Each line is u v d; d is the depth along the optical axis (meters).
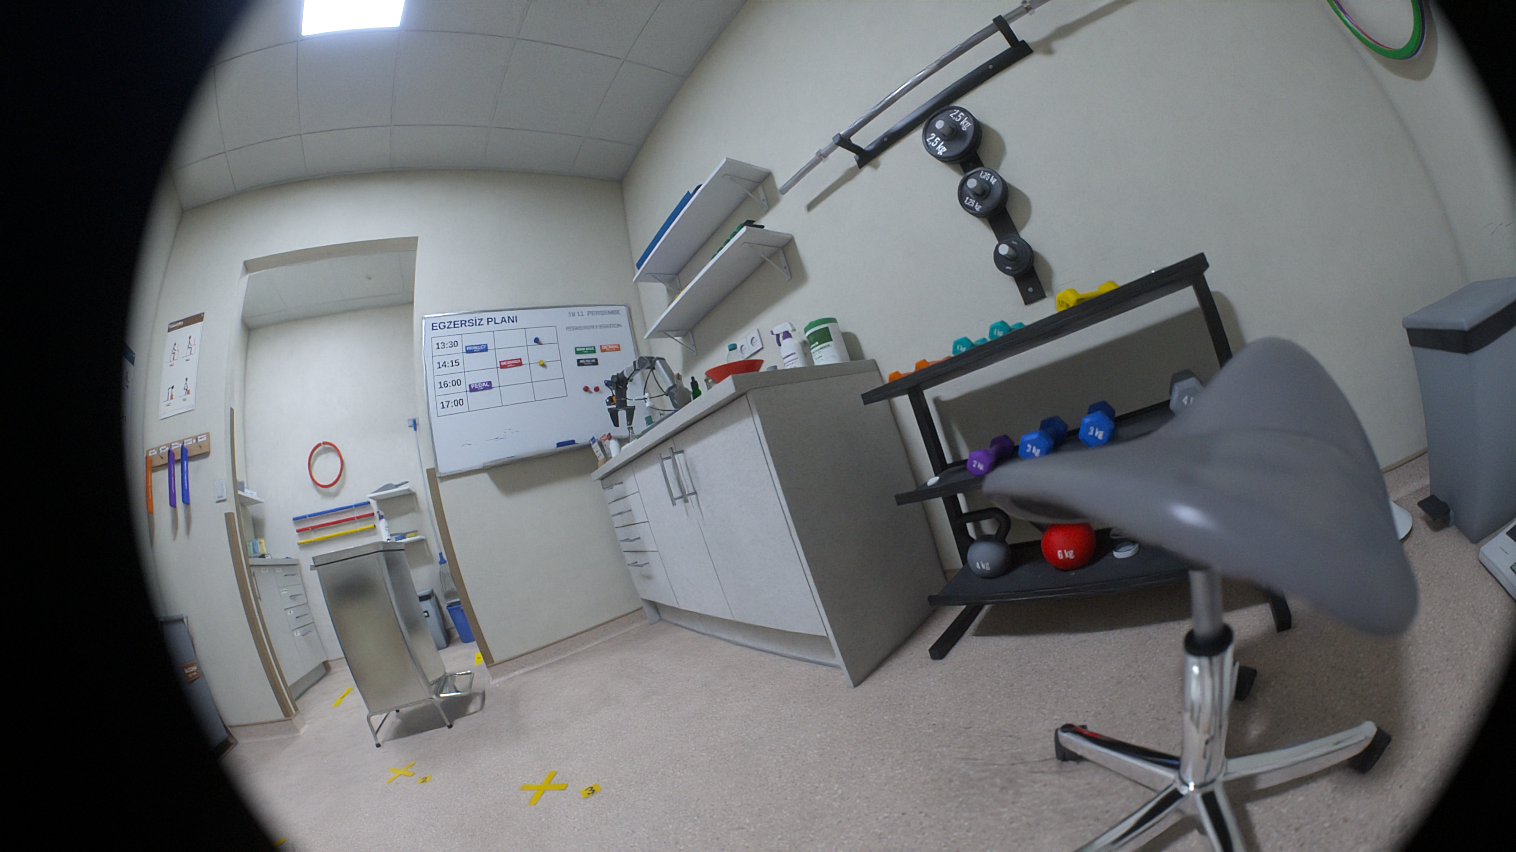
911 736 0.638
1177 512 0.132
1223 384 0.260
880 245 1.250
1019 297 1.006
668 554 1.414
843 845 0.402
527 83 1.368
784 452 0.957
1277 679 0.320
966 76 0.953
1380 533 0.081
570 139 1.890
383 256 1.723
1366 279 0.409
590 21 1.223
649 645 1.488
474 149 1.542
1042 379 1.000
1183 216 0.702
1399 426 0.375
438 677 0.912
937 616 1.125
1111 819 0.289
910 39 1.034
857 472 1.113
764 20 1.412
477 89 1.212
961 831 0.376
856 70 1.182
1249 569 0.099
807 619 0.939
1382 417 0.414
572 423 1.880
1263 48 0.417
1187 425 0.254
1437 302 0.222
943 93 1.010
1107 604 0.812
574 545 1.719
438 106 1.138
